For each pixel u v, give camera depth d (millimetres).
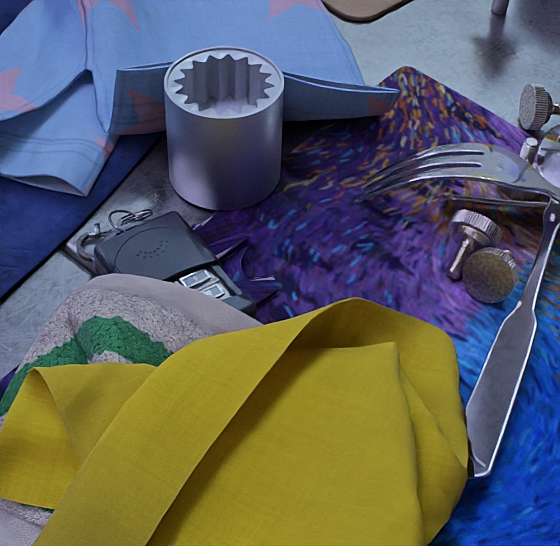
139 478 286
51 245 388
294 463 305
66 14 470
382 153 434
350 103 422
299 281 387
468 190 423
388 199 417
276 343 315
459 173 386
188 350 314
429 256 398
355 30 489
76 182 402
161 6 476
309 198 414
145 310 346
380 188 403
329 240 400
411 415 323
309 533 288
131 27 449
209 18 477
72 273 383
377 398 314
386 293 386
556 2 518
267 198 412
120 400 305
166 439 293
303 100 420
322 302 381
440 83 466
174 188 412
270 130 387
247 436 309
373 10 495
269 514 296
